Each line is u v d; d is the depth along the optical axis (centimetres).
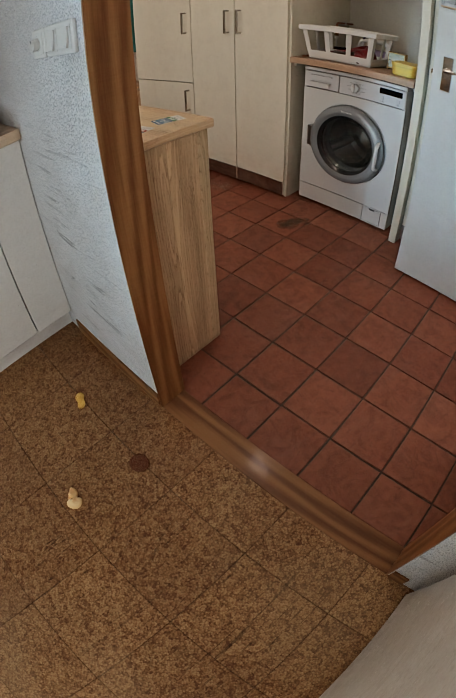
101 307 124.7
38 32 62.0
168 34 216.6
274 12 163.8
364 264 193.3
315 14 171.8
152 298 107.3
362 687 51.1
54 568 92.5
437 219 158.6
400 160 186.1
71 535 101.2
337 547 100.7
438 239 163.5
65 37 56.2
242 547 101.8
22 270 128.7
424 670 37.9
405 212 196.3
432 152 142.5
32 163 104.8
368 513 107.8
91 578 91.9
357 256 197.9
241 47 191.5
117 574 93.8
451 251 161.6
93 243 101.0
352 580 92.9
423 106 154.6
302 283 182.8
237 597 90.7
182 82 237.3
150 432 129.1
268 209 230.8
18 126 98.8
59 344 156.8
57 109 76.4
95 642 77.2
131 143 77.5
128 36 61.4
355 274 187.6
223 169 261.9
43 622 78.9
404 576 86.5
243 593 91.6
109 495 112.1
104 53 60.2
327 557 98.7
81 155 79.8
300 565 97.3
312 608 87.6
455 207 148.8
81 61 60.3
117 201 82.9
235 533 104.9
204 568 96.9
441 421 129.5
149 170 95.7
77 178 87.3
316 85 183.7
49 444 123.6
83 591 88.6
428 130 137.9
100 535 102.3
